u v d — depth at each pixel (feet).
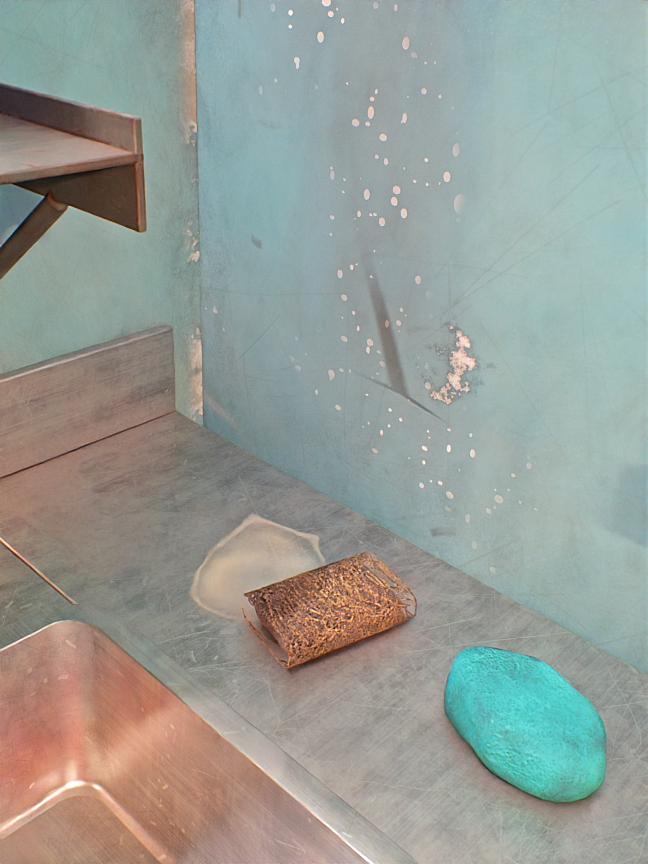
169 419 2.556
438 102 1.793
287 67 2.044
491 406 1.951
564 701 1.505
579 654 1.769
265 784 1.497
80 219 2.182
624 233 1.610
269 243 2.281
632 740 1.581
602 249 1.649
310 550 2.036
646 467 1.733
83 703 1.874
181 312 2.527
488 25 1.663
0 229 2.042
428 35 1.759
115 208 1.135
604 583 1.893
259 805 1.526
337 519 2.148
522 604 2.077
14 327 2.163
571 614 1.984
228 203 2.342
